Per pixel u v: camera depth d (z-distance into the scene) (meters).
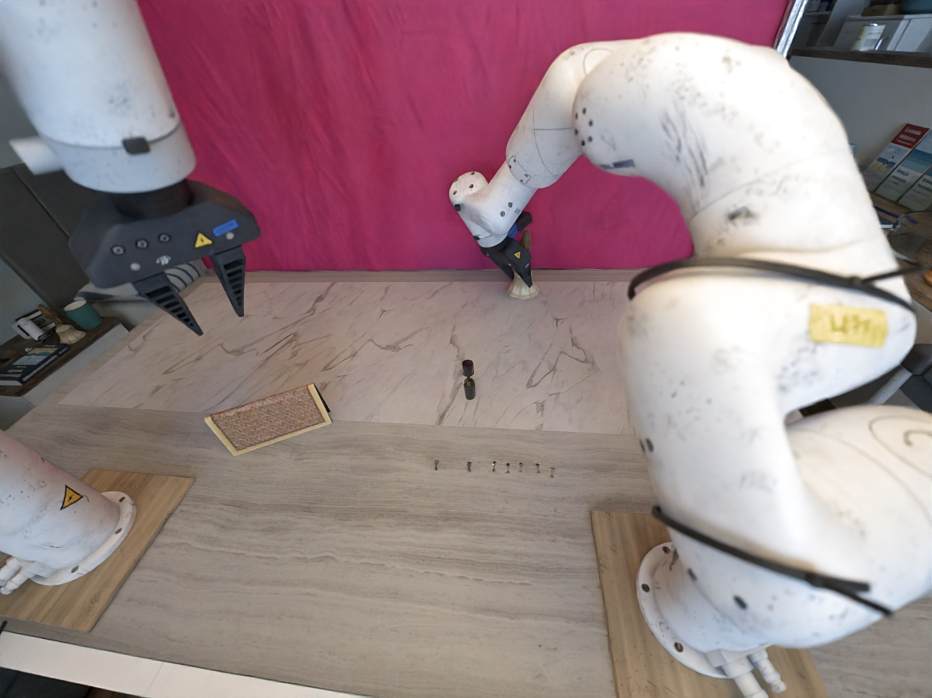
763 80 0.187
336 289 0.967
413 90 0.734
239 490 0.538
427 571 0.438
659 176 0.243
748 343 0.154
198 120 0.815
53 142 0.199
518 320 0.806
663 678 0.343
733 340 0.156
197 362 0.774
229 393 0.695
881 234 0.182
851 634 0.363
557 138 0.371
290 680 0.369
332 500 0.516
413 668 0.370
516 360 0.709
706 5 0.598
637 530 0.447
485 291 0.907
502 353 0.727
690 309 0.170
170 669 0.384
